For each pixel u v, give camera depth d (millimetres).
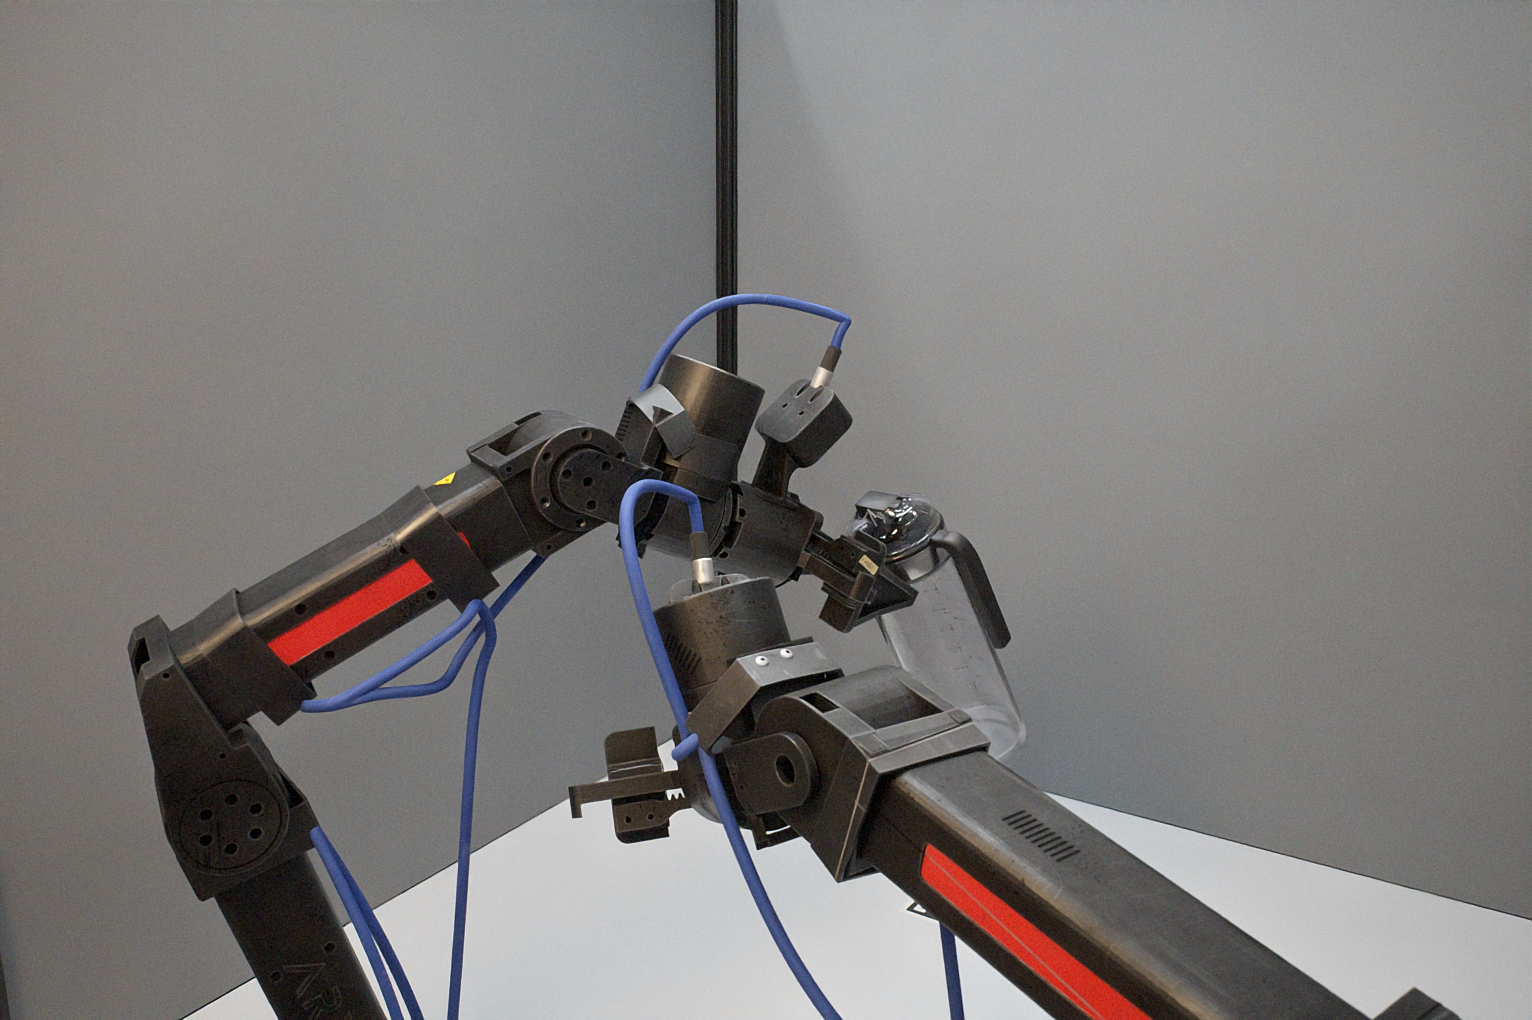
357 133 1132
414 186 1193
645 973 1173
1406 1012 405
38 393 930
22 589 940
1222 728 1399
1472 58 1149
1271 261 1275
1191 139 1292
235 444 1072
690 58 1512
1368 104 1201
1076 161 1360
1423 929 1251
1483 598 1233
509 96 1278
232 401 1064
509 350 1327
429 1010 1119
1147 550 1404
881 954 1205
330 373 1143
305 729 1174
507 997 1137
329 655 675
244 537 1092
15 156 895
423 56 1181
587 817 1464
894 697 546
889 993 1146
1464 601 1243
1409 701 1289
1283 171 1252
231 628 643
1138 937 428
